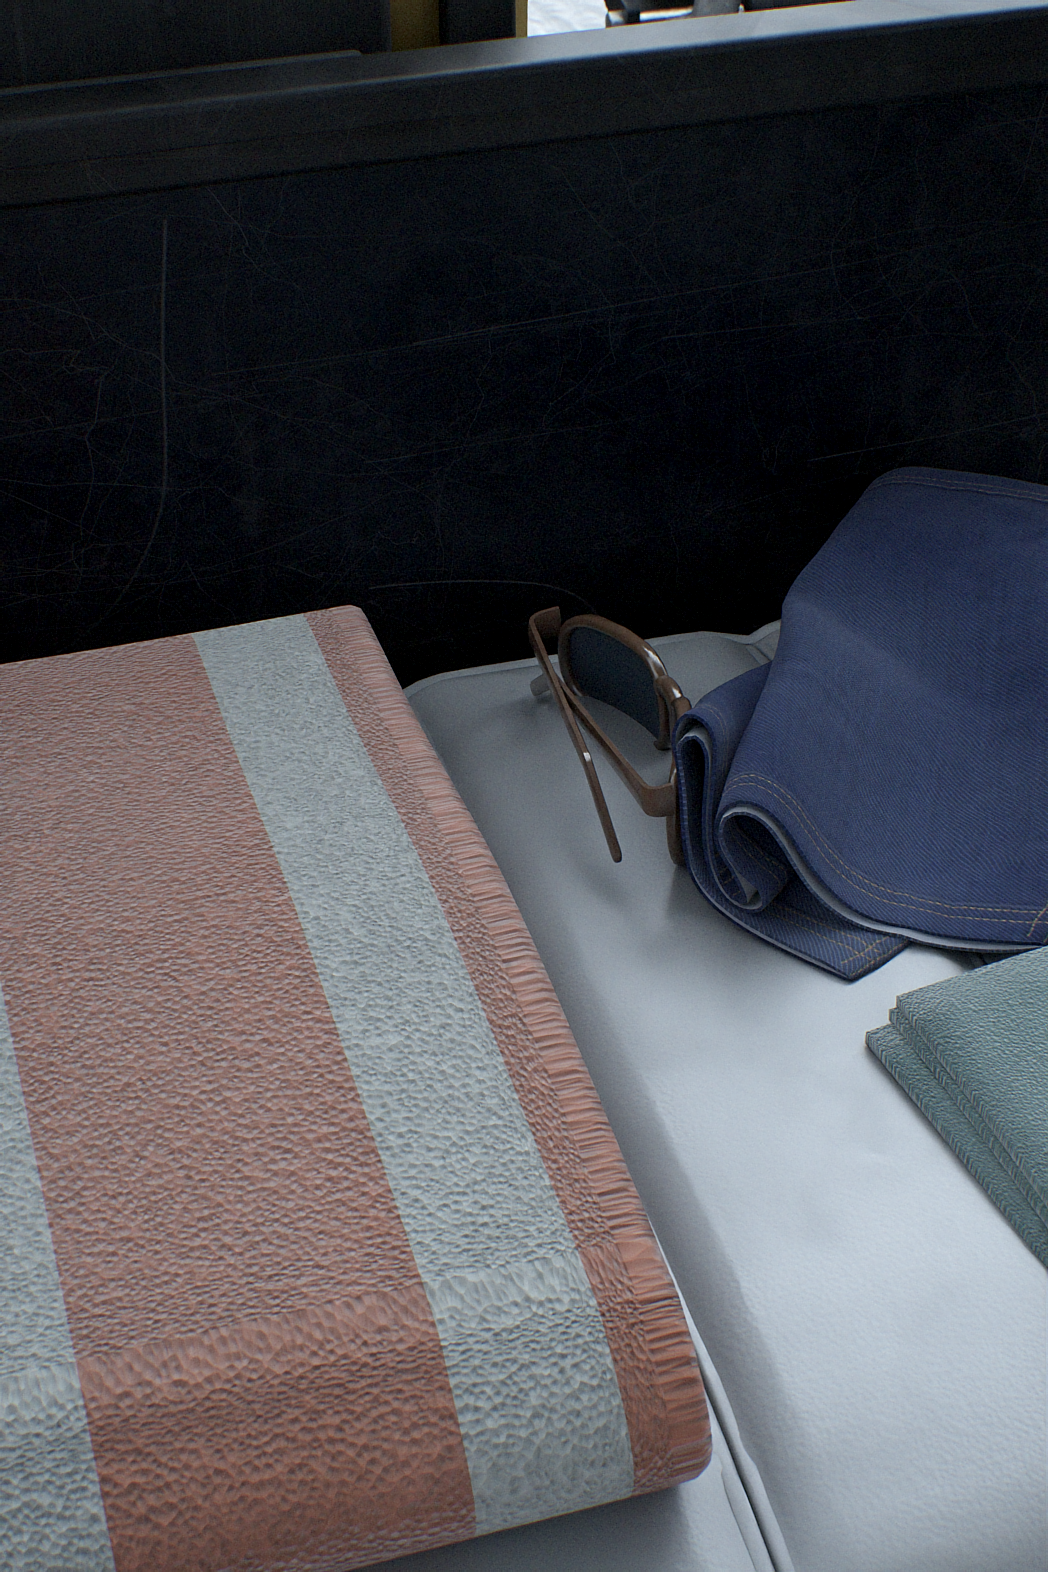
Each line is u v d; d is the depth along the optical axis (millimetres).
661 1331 608
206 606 962
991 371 1001
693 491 994
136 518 931
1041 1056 740
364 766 782
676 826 822
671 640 986
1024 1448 644
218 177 860
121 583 946
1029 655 893
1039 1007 757
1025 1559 624
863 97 911
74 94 850
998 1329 671
